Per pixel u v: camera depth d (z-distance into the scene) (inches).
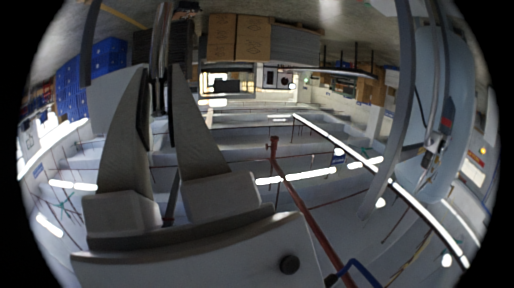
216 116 331.31
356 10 49.82
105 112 13.56
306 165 193.55
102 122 13.86
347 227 104.96
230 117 340.16
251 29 89.34
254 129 276.30
